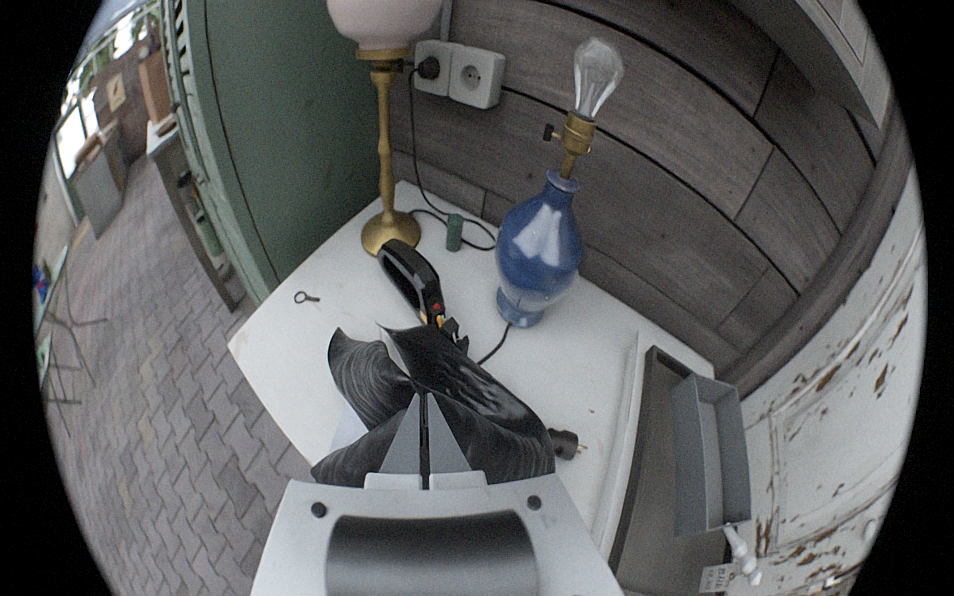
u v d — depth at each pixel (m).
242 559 0.484
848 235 0.138
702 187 0.329
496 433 0.219
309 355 0.359
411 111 0.417
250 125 0.295
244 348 0.334
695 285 0.423
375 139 0.598
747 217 0.299
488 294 0.487
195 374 0.811
